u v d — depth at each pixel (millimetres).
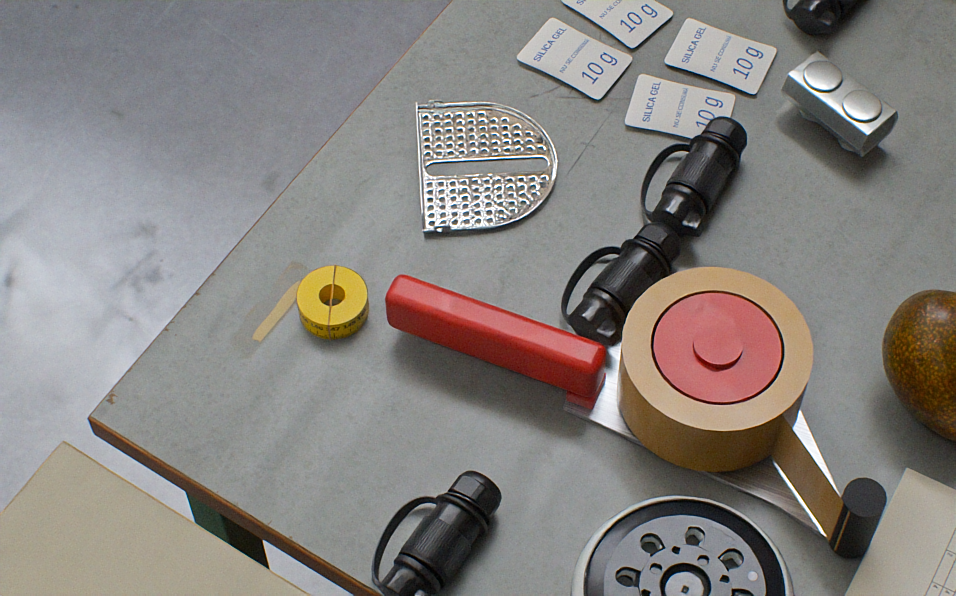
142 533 910
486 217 1135
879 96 1189
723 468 1031
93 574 898
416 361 1081
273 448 1050
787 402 1003
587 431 1055
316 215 1138
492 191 1146
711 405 1002
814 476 993
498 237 1129
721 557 1000
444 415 1061
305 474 1041
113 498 921
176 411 1063
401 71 1201
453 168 1158
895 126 1175
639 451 1048
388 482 1038
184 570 900
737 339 1020
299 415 1062
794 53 1209
